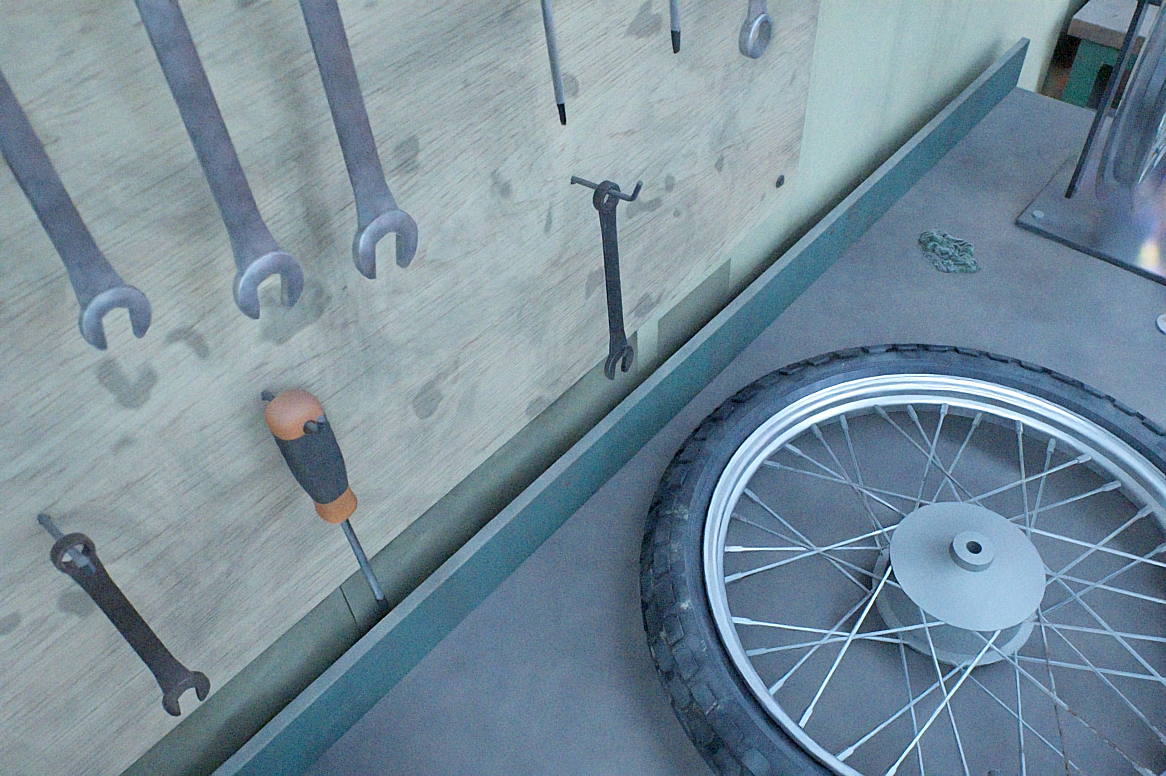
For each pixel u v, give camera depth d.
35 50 0.389
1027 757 0.759
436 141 0.595
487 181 0.651
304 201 0.536
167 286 0.492
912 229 1.238
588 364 0.880
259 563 0.651
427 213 0.619
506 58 0.609
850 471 0.968
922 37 1.193
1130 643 0.823
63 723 0.577
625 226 0.817
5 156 0.365
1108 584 0.864
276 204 0.522
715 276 1.047
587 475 0.928
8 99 0.356
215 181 0.438
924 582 0.787
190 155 0.468
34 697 0.550
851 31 1.025
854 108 1.130
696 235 0.927
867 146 1.220
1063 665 0.777
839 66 1.043
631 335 0.958
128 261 0.468
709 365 1.037
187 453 0.556
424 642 0.831
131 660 0.598
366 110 0.540
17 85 0.390
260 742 0.715
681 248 0.916
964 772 0.698
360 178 0.503
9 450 0.465
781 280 1.085
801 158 1.078
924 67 1.248
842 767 0.693
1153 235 1.191
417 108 0.570
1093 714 0.780
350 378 0.636
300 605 0.710
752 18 0.734
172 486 0.558
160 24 0.386
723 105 0.850
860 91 1.120
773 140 0.961
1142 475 0.865
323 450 0.573
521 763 0.775
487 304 0.716
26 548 0.499
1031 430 0.934
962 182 1.305
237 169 0.444
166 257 0.484
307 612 0.721
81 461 0.501
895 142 1.294
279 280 0.549
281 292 0.555
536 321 0.779
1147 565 0.876
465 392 0.748
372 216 0.521
